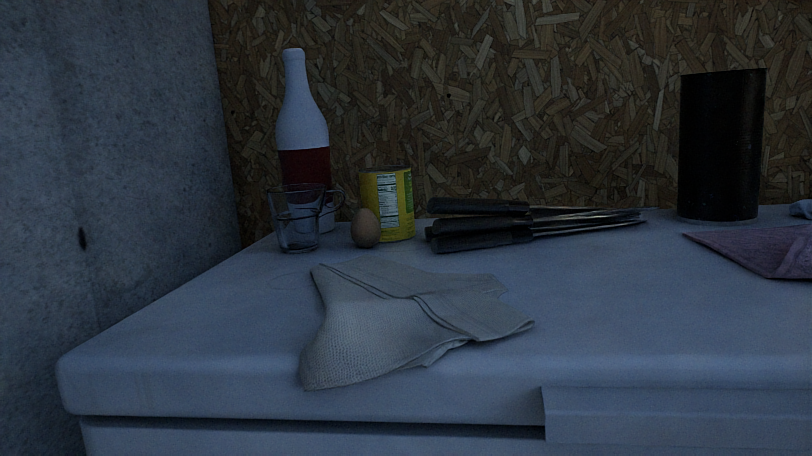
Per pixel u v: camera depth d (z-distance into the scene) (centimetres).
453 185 99.4
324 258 71.6
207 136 97.5
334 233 86.2
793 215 75.8
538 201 97.6
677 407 35.5
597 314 46.7
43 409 60.8
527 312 48.3
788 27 85.7
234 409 44.0
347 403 42.3
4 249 56.8
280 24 98.0
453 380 40.5
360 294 54.4
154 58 83.1
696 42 88.2
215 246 98.8
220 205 101.1
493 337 42.4
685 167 74.9
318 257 72.3
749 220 72.6
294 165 83.2
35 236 60.6
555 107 93.7
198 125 94.7
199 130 94.9
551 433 36.5
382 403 41.8
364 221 73.1
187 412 45.0
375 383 41.5
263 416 44.0
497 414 40.5
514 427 42.6
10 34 58.4
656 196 94.3
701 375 37.6
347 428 44.2
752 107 69.4
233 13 98.9
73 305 65.6
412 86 96.7
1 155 56.8
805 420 33.6
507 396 40.1
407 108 97.7
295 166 83.2
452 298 49.7
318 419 43.4
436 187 99.9
